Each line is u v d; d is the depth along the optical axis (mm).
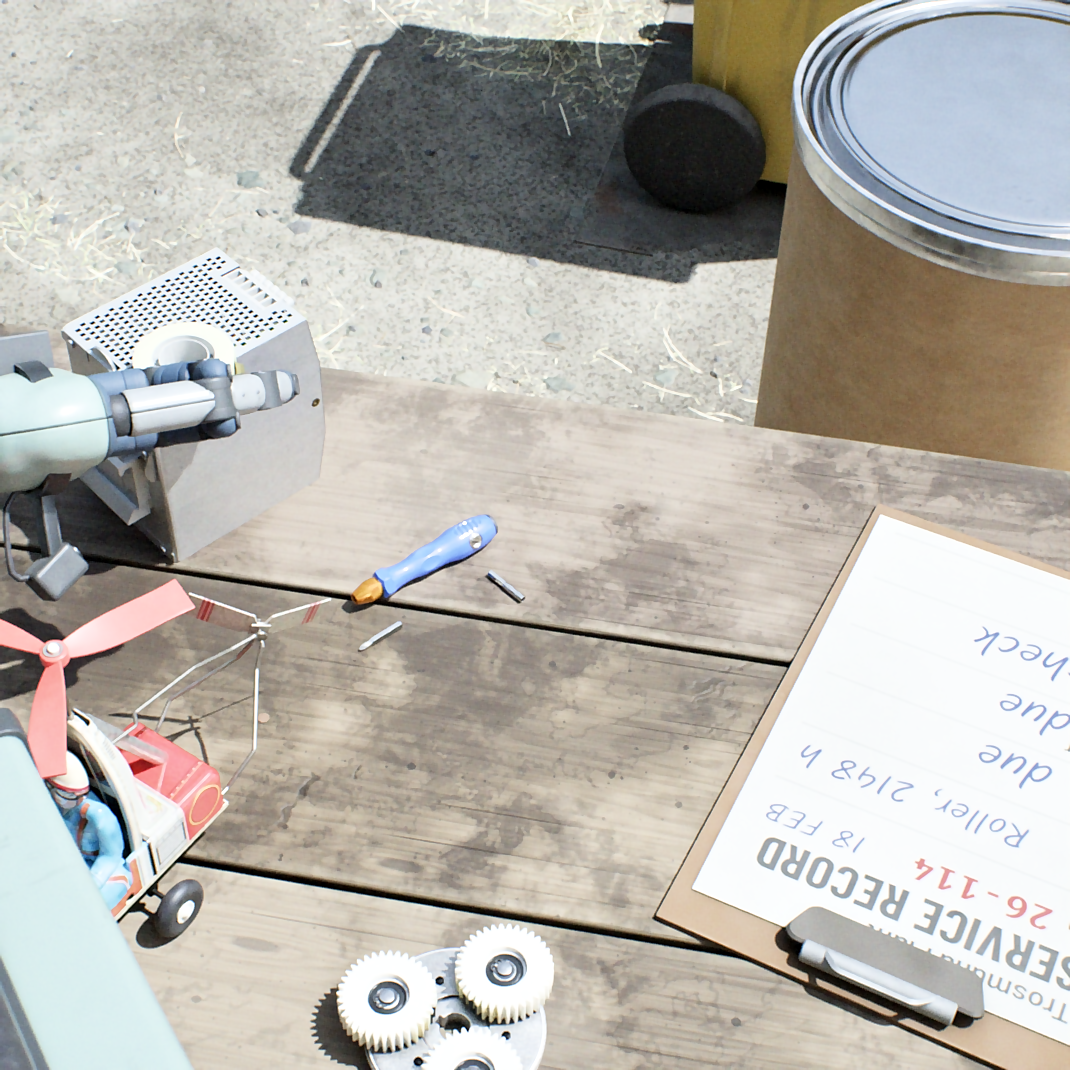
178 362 1076
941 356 1729
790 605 1140
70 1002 498
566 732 1074
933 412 1778
